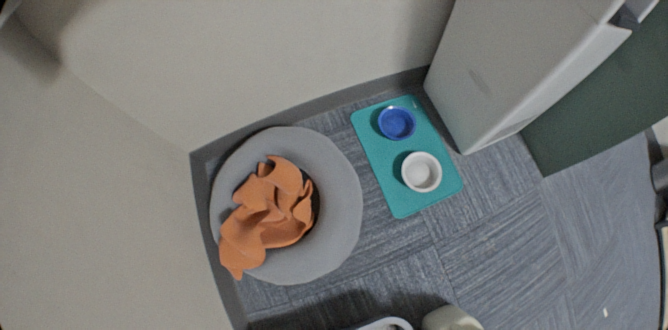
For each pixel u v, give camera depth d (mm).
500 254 688
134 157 395
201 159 744
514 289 649
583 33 216
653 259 614
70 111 193
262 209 565
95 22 163
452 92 677
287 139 628
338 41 541
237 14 352
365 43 583
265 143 626
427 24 582
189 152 674
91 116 258
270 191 691
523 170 780
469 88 589
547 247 690
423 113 836
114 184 308
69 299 108
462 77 597
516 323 608
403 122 818
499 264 678
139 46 277
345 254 578
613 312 561
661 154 753
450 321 515
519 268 671
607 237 687
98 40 195
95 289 174
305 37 488
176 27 299
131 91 347
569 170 785
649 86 240
